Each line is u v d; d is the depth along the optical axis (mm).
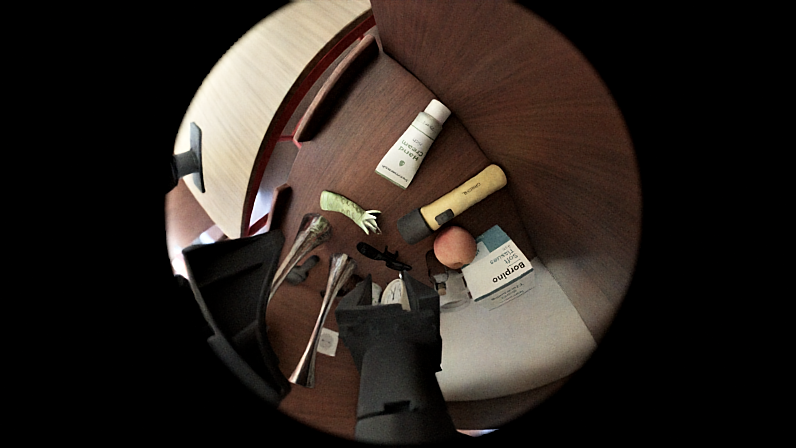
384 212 252
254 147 151
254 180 197
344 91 152
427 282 368
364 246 272
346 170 213
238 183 179
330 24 77
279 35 68
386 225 267
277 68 97
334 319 393
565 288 199
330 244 294
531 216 199
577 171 56
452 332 419
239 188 185
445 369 325
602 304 62
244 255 63
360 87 151
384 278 357
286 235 285
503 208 249
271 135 161
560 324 181
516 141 103
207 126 107
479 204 245
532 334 225
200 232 468
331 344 313
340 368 271
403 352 72
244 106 114
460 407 153
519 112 72
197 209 400
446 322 464
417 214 211
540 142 75
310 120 144
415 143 168
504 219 263
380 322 89
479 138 172
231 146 142
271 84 108
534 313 258
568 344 131
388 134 187
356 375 278
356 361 78
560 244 141
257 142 148
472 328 376
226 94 92
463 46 55
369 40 96
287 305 314
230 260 53
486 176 185
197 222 422
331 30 83
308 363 116
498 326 317
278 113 137
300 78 116
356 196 236
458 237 214
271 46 75
